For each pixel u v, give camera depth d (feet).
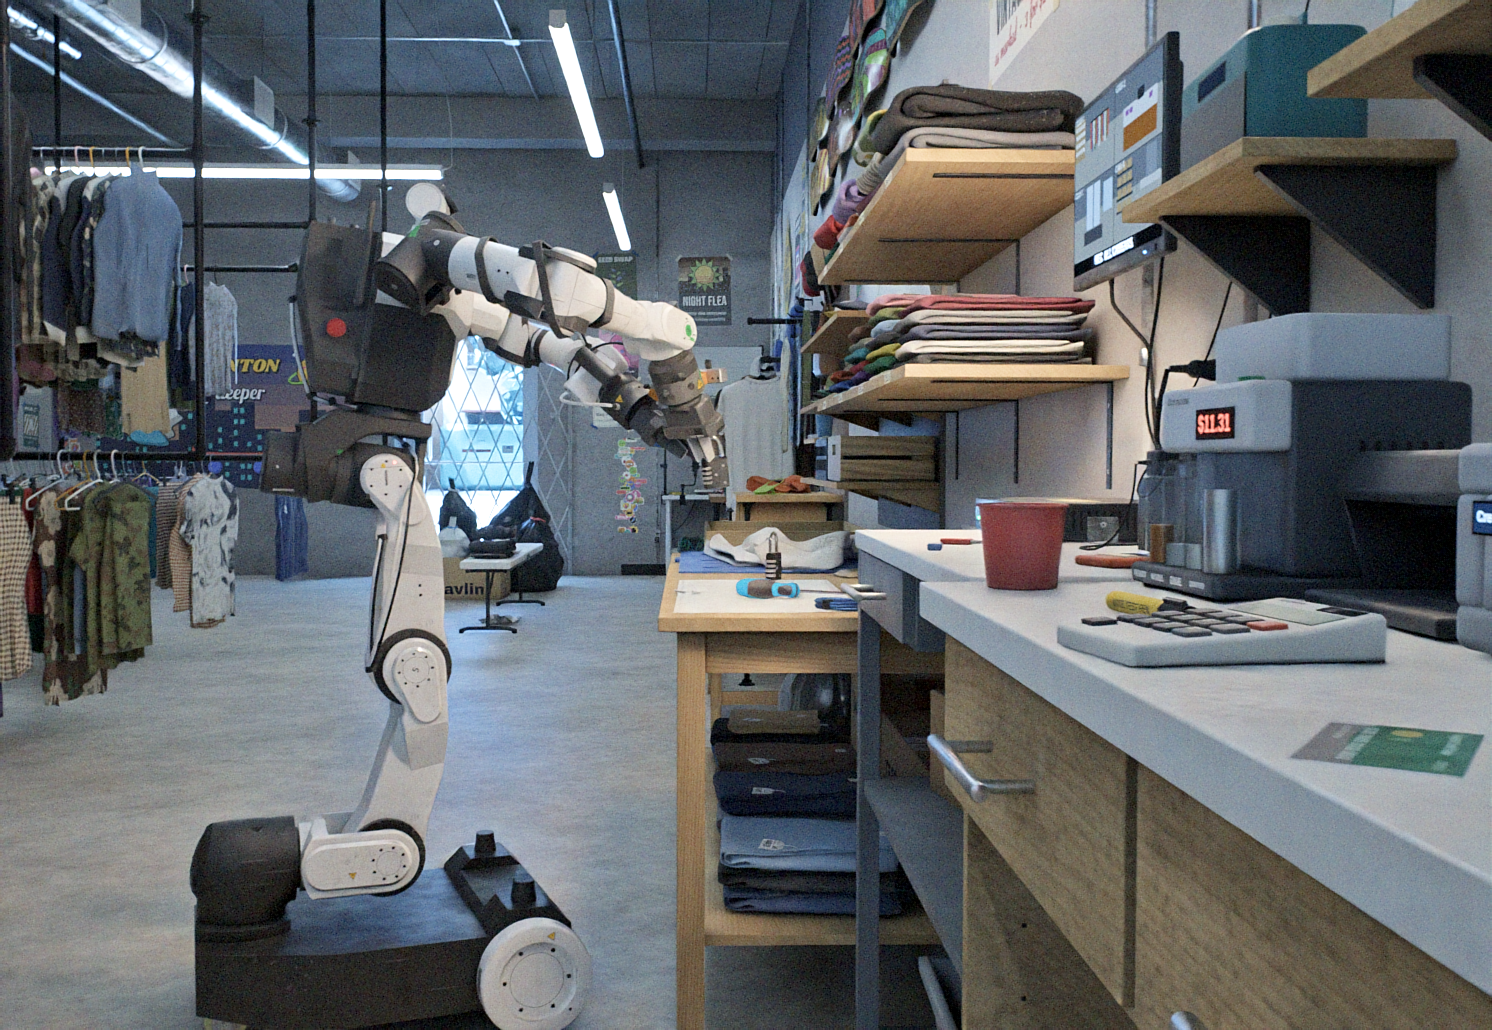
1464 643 2.488
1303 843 1.507
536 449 41.517
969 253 10.584
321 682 21.147
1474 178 4.160
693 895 7.444
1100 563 4.591
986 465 11.026
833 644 7.457
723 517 41.473
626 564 41.427
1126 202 6.235
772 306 40.132
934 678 10.864
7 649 12.628
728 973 9.145
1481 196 4.123
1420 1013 1.406
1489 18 3.102
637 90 37.516
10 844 12.169
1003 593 3.680
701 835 7.435
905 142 7.560
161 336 17.307
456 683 21.090
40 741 16.639
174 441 40.929
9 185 12.128
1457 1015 1.338
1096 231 6.696
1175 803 2.117
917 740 9.116
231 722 17.886
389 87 37.289
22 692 20.154
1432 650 2.575
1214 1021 1.958
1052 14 9.035
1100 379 7.576
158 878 11.190
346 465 8.348
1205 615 2.584
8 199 12.119
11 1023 8.298
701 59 34.615
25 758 15.686
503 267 7.497
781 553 9.592
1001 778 3.302
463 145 39.093
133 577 17.148
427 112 38.196
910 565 5.357
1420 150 4.240
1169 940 2.142
